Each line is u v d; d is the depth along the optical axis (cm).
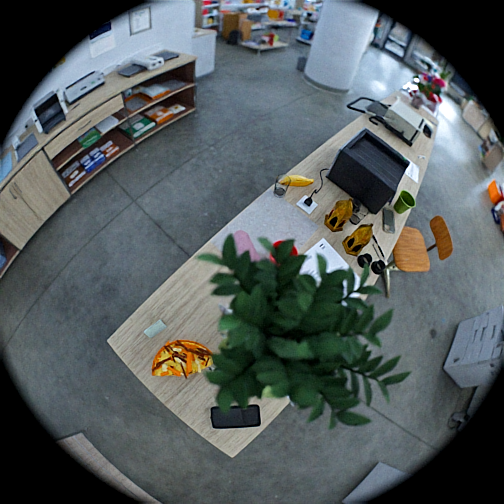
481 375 130.4
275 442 147.0
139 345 83.6
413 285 213.7
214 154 251.2
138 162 238.5
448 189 291.2
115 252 195.3
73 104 153.8
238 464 135.7
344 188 122.5
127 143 233.1
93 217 206.4
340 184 122.5
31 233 175.9
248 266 55.3
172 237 207.0
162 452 132.3
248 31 432.0
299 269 58.5
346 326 52.7
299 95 327.8
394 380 43.8
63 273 179.9
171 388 78.6
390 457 138.5
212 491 120.5
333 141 142.1
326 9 212.9
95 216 207.0
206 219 217.5
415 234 180.9
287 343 46.0
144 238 203.8
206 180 235.4
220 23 414.2
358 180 112.0
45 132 130.5
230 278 54.2
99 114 167.6
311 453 143.5
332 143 141.1
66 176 204.4
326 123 301.1
